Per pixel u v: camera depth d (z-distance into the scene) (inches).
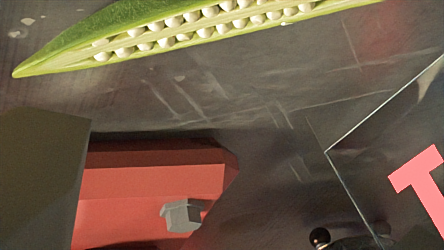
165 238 15.08
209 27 10.02
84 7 10.18
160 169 13.15
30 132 5.74
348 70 12.61
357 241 18.00
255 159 14.99
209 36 10.08
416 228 5.94
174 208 13.61
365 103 13.69
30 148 5.56
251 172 15.49
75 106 12.30
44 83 11.60
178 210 13.58
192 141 13.68
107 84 11.89
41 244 5.14
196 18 9.70
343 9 10.07
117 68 11.55
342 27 11.50
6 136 5.62
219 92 12.60
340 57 12.23
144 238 14.92
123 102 12.42
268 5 9.76
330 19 11.27
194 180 13.37
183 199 13.55
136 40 9.99
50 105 12.16
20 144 5.57
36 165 5.40
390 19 11.50
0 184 5.12
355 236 18.40
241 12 9.80
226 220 17.54
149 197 13.27
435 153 13.09
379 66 12.65
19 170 5.30
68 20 10.36
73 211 5.96
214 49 11.50
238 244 19.06
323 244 18.47
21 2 9.88
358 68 12.60
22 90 11.67
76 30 9.98
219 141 14.11
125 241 14.91
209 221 17.44
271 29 11.27
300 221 18.32
